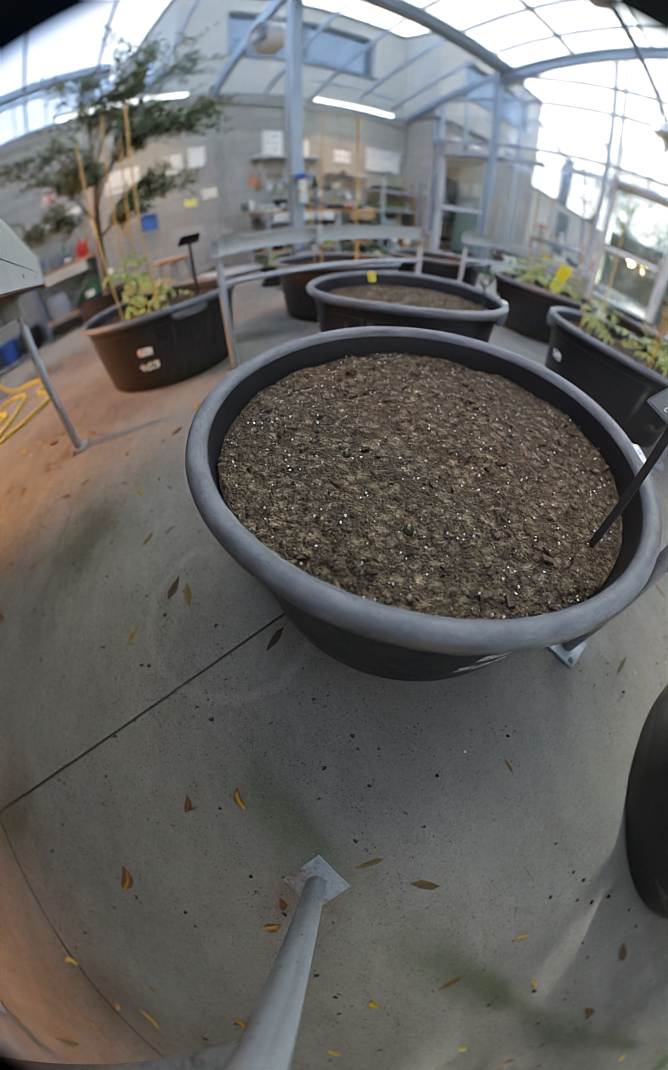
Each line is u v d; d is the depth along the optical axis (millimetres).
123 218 1105
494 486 502
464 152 2727
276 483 497
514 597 382
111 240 2294
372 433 567
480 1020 198
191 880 393
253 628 695
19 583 730
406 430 588
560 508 482
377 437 562
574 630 296
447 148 2885
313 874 420
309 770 536
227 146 2102
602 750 526
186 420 1157
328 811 493
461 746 560
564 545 436
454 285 1294
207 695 608
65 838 387
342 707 606
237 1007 227
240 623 701
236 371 590
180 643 668
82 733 529
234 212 2964
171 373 1296
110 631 672
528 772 520
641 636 672
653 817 348
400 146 3103
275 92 1681
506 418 630
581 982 207
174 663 641
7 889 254
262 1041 53
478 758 545
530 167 3875
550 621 299
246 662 652
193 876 399
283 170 2773
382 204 3627
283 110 1927
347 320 1030
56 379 1640
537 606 379
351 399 644
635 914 282
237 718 586
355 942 342
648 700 575
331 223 3865
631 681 608
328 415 606
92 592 728
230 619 705
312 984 280
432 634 295
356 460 528
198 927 335
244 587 752
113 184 1740
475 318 924
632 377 930
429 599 391
